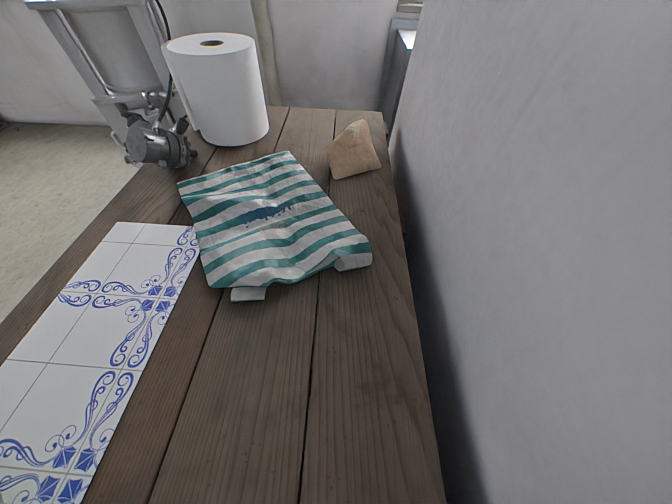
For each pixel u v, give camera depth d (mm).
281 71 1620
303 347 336
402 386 309
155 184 542
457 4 425
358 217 494
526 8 260
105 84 1261
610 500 156
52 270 400
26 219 1340
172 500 241
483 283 307
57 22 981
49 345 326
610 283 166
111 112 1260
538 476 210
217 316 359
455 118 409
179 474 253
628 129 161
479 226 323
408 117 695
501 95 294
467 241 350
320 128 717
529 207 241
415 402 299
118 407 286
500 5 305
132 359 318
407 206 652
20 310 356
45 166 1642
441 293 421
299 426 281
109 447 265
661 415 135
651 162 148
